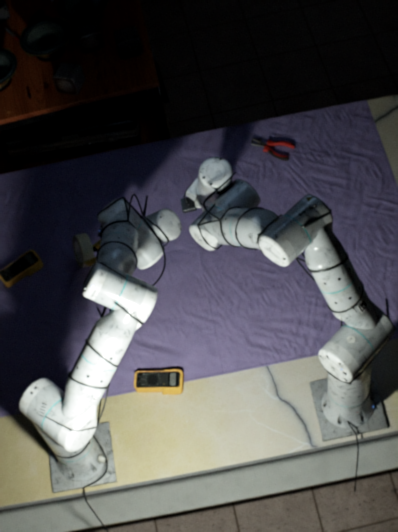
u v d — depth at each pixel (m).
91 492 2.834
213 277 3.172
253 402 2.913
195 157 3.456
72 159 3.526
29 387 2.543
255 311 3.083
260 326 3.051
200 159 3.448
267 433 2.853
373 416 2.824
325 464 3.280
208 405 2.927
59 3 3.595
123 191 3.414
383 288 3.068
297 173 3.360
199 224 2.637
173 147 3.494
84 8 3.595
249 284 3.140
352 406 2.720
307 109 4.458
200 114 4.523
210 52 4.739
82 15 3.542
